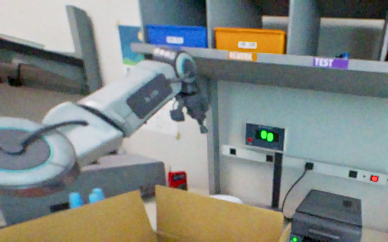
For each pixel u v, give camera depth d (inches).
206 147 36.07
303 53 20.95
